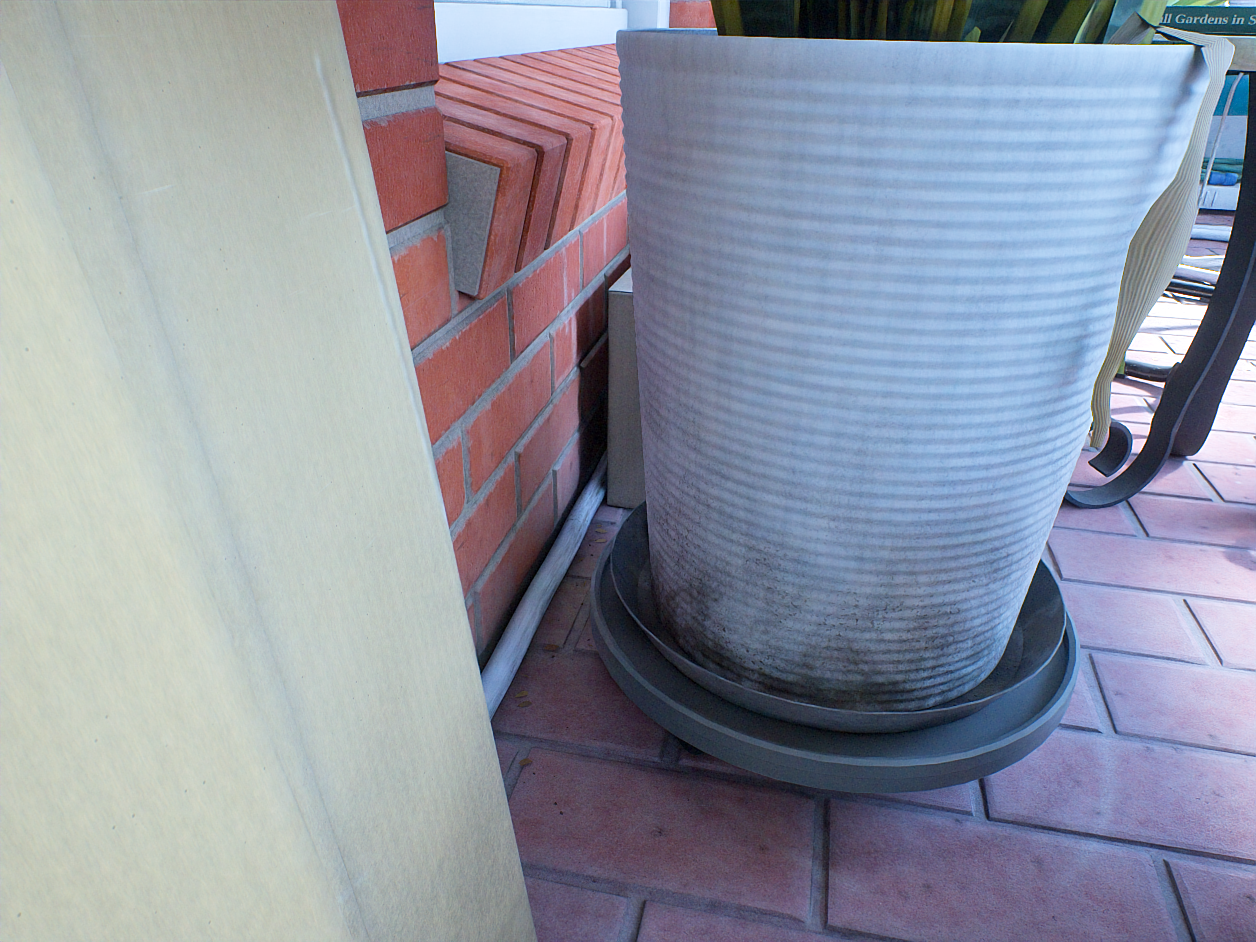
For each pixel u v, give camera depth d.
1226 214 2.508
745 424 0.492
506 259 0.606
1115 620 0.800
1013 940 0.520
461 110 0.640
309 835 0.224
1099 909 0.540
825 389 0.458
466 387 0.616
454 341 0.586
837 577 0.515
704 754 0.648
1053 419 0.480
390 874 0.341
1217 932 0.527
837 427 0.467
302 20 0.283
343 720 0.309
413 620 0.358
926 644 0.542
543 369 0.791
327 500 0.298
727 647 0.581
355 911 0.318
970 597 0.531
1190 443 1.060
